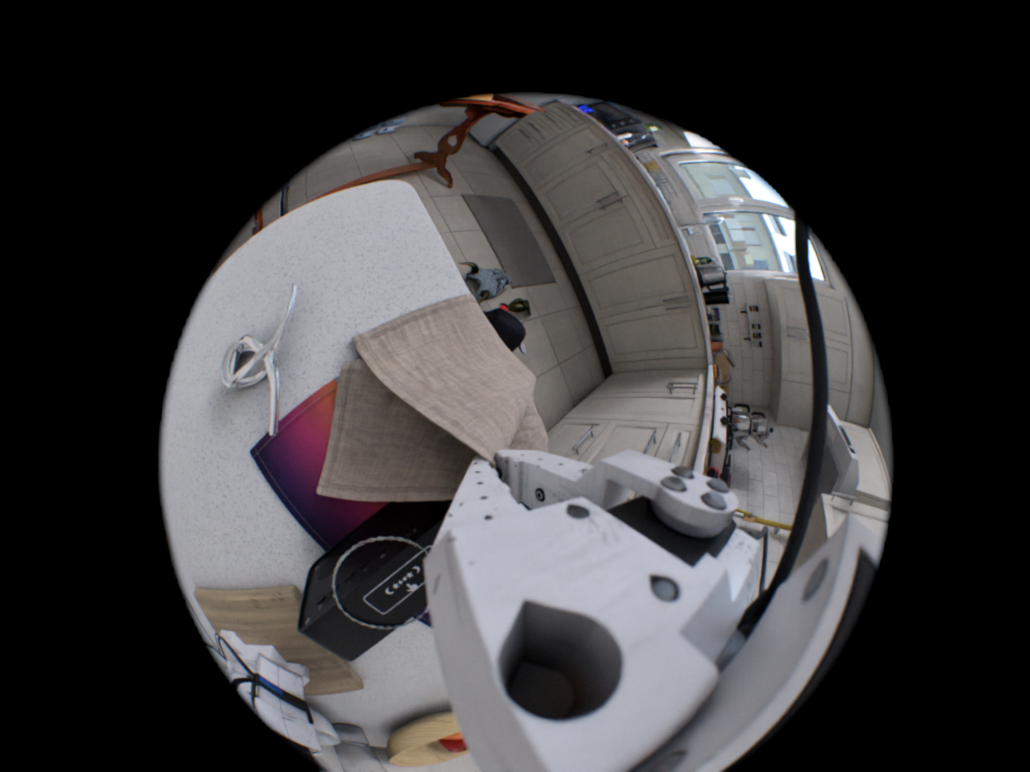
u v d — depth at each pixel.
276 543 0.086
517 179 0.712
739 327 0.919
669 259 0.702
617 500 0.061
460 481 0.104
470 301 0.165
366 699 0.119
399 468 0.112
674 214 0.620
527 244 0.962
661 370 1.228
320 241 0.058
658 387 1.059
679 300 0.842
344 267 0.086
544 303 1.148
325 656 0.091
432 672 0.188
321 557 0.111
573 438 0.986
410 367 0.128
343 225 0.064
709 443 0.597
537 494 0.079
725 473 0.513
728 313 0.921
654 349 1.185
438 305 0.148
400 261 0.114
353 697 0.107
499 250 0.861
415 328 0.140
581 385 1.484
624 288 1.022
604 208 0.653
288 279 0.055
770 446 0.835
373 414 0.126
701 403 0.759
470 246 0.760
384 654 0.147
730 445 0.727
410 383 0.117
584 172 0.483
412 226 0.106
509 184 0.724
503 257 0.889
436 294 0.145
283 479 0.091
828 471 0.302
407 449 0.123
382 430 0.127
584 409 1.206
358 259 0.090
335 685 0.088
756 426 0.705
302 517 0.103
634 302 1.048
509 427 0.127
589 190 0.591
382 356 0.120
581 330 1.413
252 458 0.071
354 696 0.109
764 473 0.760
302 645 0.077
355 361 0.110
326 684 0.081
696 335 0.910
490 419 0.117
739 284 0.697
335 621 0.065
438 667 0.194
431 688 0.187
